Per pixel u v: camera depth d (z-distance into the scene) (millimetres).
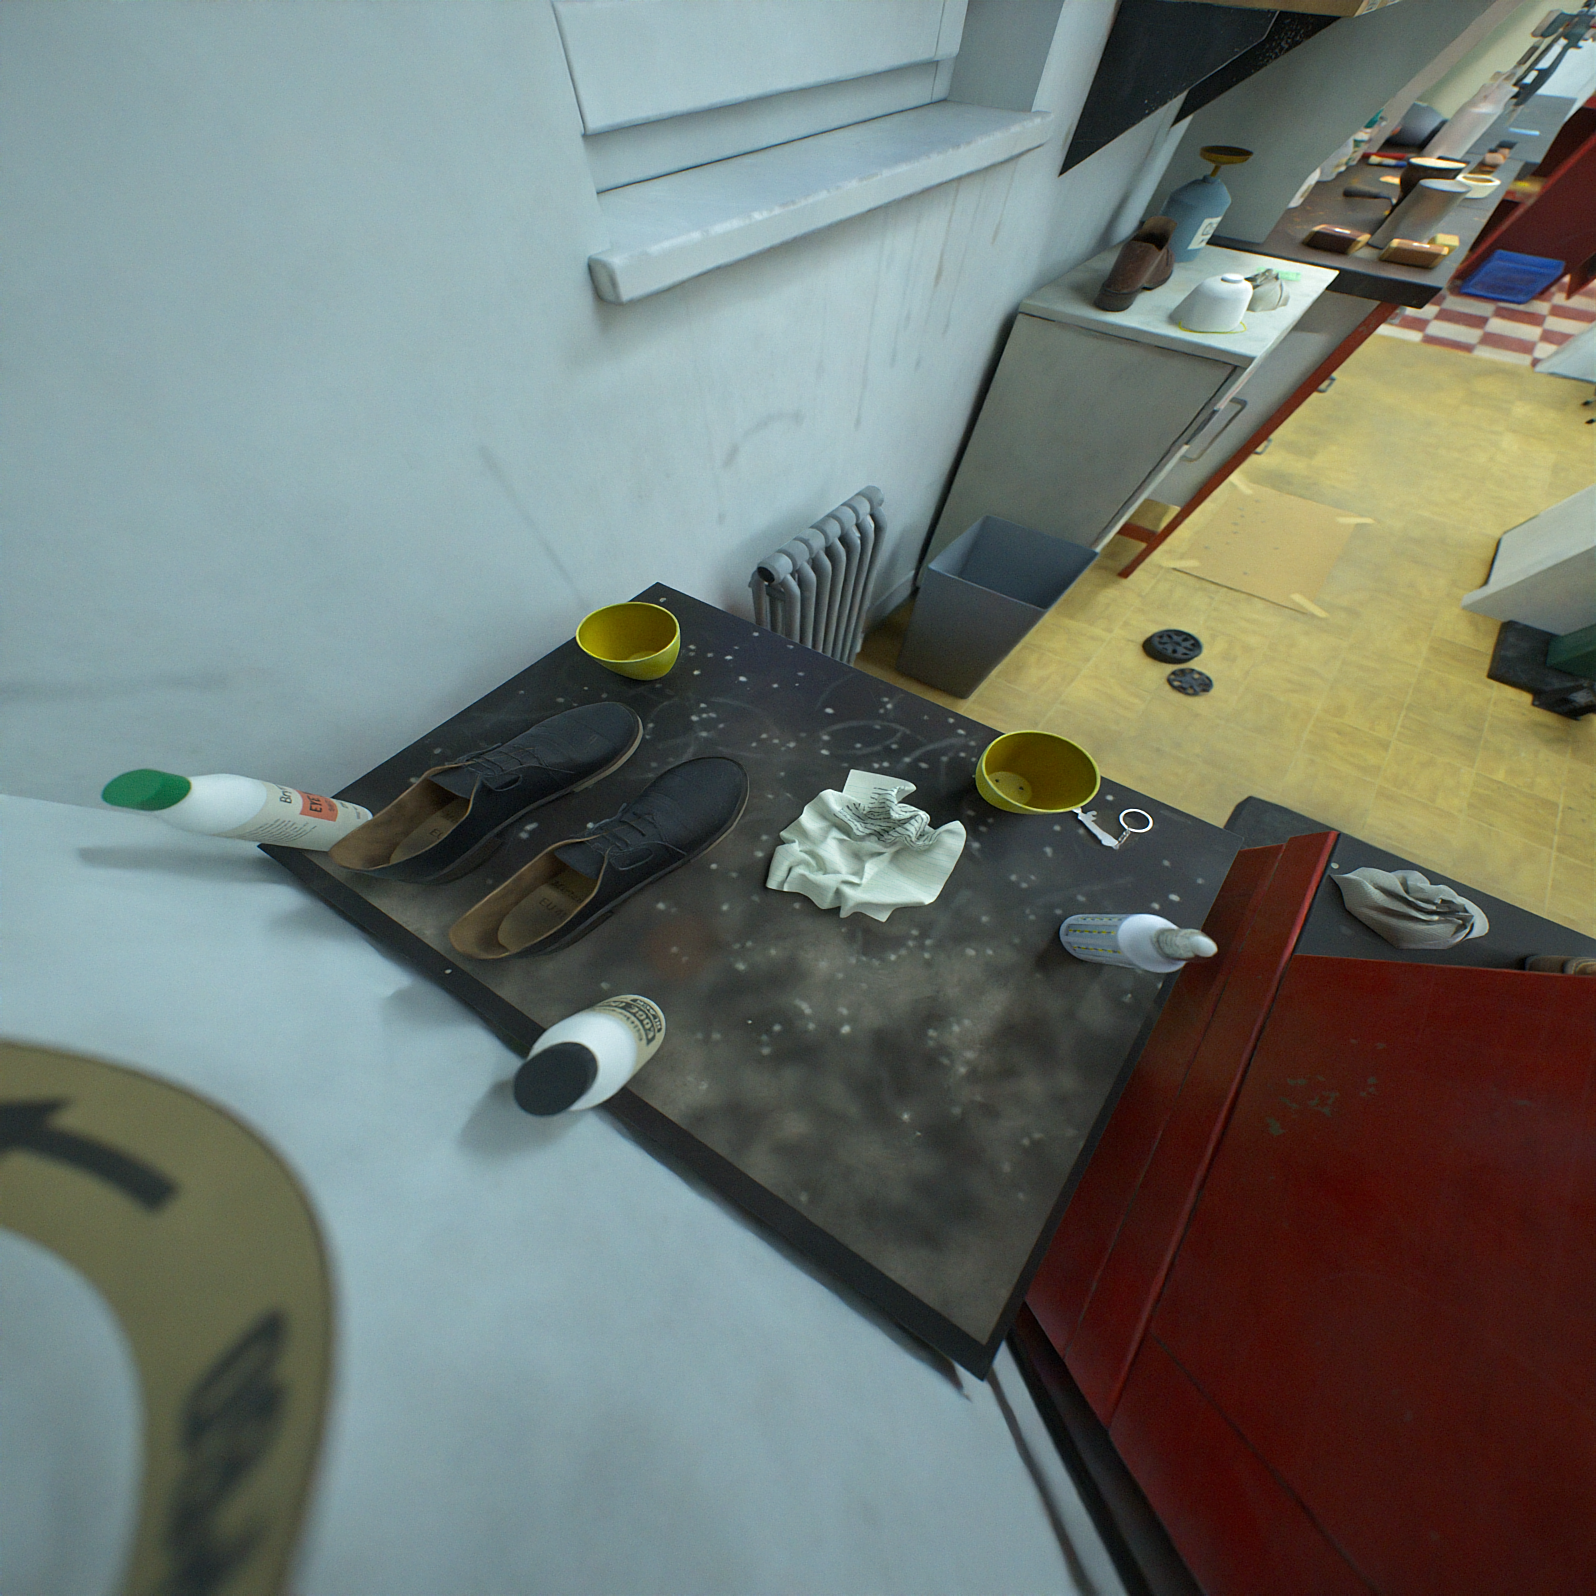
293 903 395
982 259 746
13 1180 97
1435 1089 272
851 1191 321
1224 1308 277
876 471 946
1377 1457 203
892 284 635
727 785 419
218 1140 104
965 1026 368
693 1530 161
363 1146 227
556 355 398
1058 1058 359
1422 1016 301
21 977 215
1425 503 2054
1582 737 1502
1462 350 2741
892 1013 371
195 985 263
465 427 384
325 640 411
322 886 407
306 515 347
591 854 342
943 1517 211
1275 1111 330
